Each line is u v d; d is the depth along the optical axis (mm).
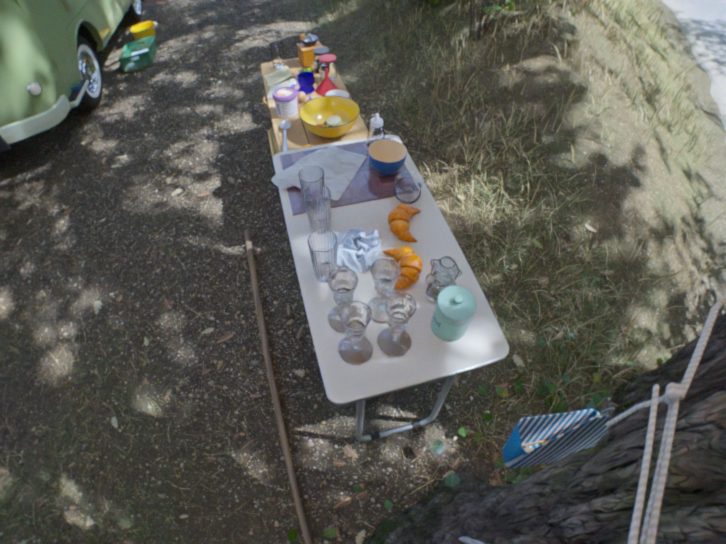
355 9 3507
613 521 248
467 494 1003
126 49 3366
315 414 1552
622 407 1435
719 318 1102
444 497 1141
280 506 1334
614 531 244
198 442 1459
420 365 951
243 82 3017
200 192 2261
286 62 2138
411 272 1047
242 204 2203
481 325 1014
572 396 1533
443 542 663
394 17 3066
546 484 406
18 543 1151
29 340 1660
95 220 2141
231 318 1793
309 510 1330
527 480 503
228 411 1544
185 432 1479
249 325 1774
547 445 645
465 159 2185
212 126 2654
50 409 1467
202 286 1887
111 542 1180
